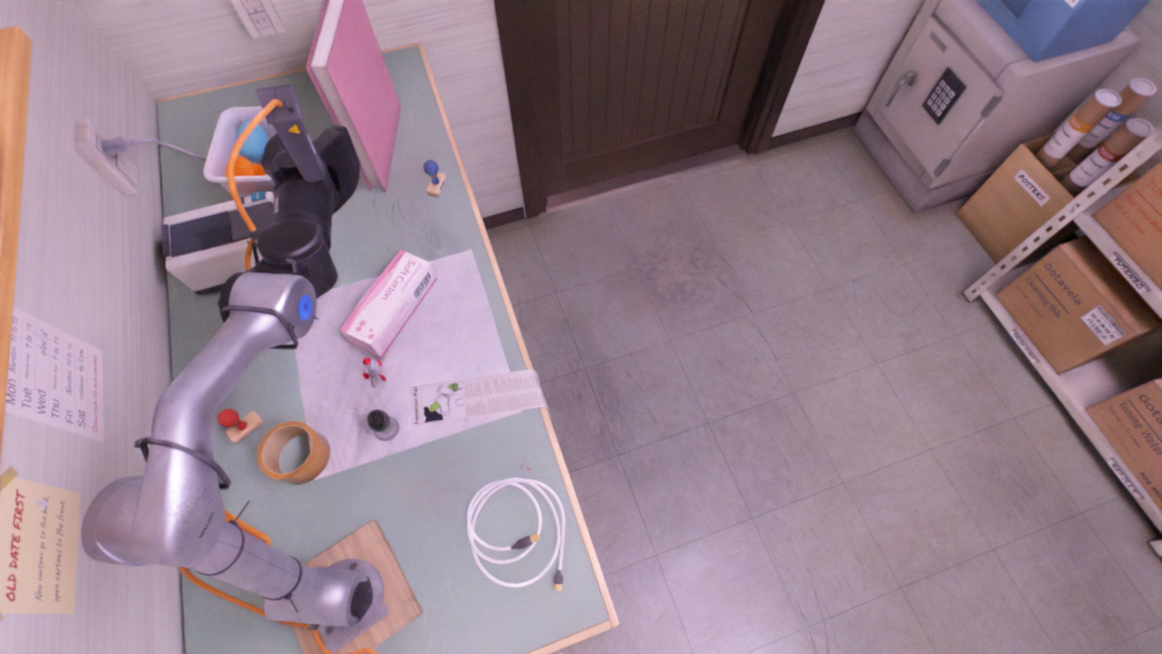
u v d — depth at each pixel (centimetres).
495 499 94.2
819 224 216.5
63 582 69.7
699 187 223.7
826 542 167.6
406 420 99.8
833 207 219.9
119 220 104.8
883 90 212.9
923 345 195.1
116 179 105.3
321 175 70.8
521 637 85.7
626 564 164.6
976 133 183.8
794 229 215.4
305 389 102.1
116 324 94.7
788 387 188.2
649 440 180.3
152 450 45.9
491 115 170.7
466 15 141.9
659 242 212.5
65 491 73.9
